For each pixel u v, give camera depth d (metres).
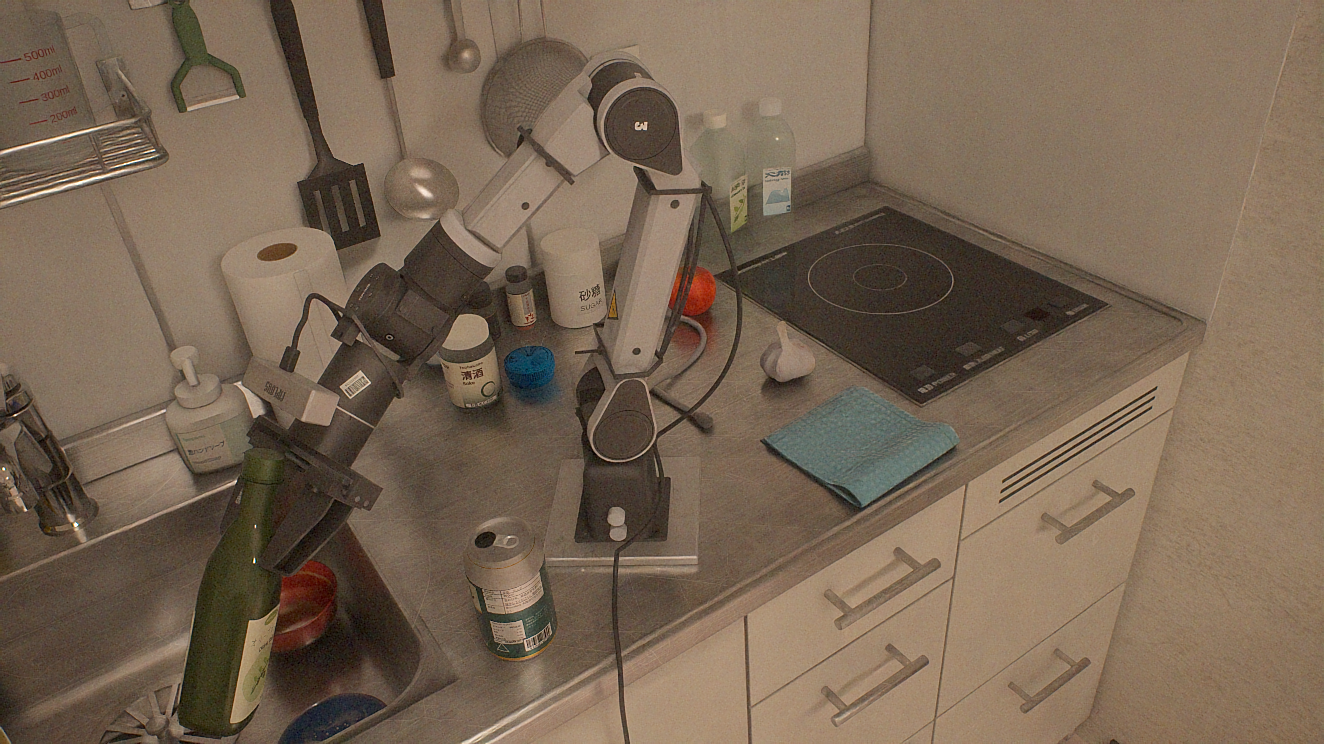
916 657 1.180
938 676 1.239
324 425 0.742
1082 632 1.452
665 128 0.744
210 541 1.106
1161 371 1.210
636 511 0.931
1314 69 1.006
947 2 1.352
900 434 1.059
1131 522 1.371
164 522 1.067
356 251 1.183
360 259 1.191
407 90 1.132
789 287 1.340
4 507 0.810
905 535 1.038
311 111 1.053
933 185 1.501
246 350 1.161
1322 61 0.997
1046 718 1.529
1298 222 1.076
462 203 1.234
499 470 1.074
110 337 1.069
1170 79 1.130
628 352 0.868
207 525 1.096
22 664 1.043
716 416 1.124
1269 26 1.021
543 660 0.857
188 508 1.075
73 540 1.032
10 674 1.040
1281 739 1.350
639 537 0.919
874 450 1.041
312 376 1.063
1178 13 1.094
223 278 1.109
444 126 1.176
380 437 1.139
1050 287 1.289
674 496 1.002
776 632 0.980
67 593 1.039
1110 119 1.212
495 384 1.152
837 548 0.955
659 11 1.270
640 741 0.930
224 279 1.110
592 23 1.225
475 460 1.091
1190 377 1.259
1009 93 1.322
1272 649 1.308
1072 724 1.611
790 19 1.394
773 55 1.406
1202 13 1.073
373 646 1.109
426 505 1.036
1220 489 1.284
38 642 1.043
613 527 0.935
